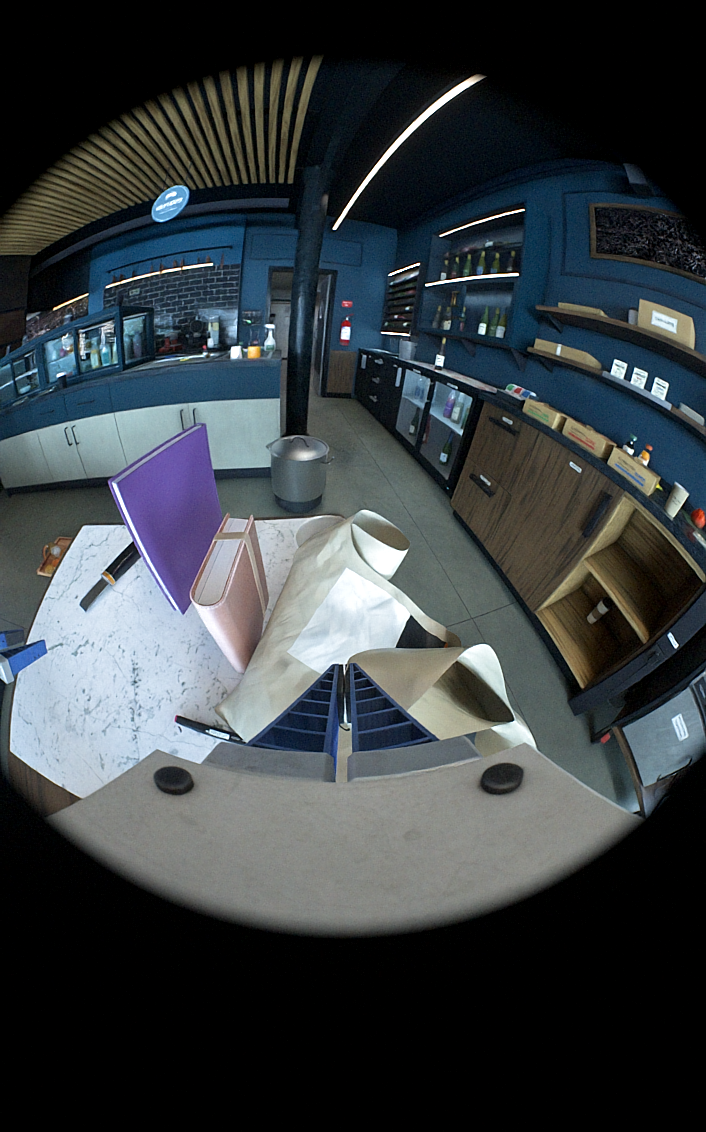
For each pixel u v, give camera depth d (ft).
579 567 2.824
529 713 2.270
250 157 2.417
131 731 0.491
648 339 1.588
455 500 5.615
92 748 0.340
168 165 1.677
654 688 1.219
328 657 0.682
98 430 4.403
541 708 2.288
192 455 0.934
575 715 1.994
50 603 0.751
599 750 1.308
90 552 1.113
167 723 0.579
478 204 4.083
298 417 8.117
